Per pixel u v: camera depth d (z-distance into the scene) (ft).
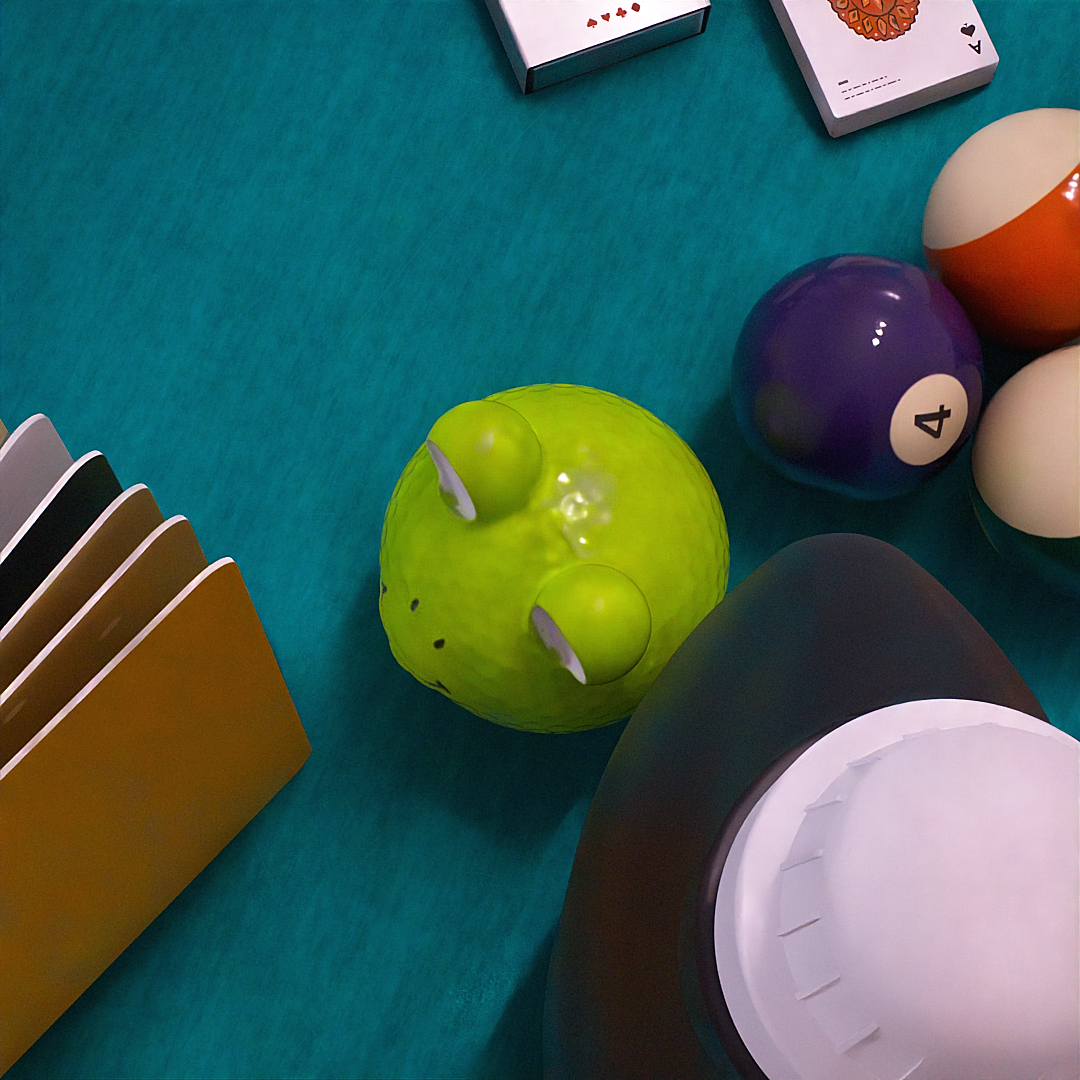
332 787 1.821
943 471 1.893
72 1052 1.769
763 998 0.936
